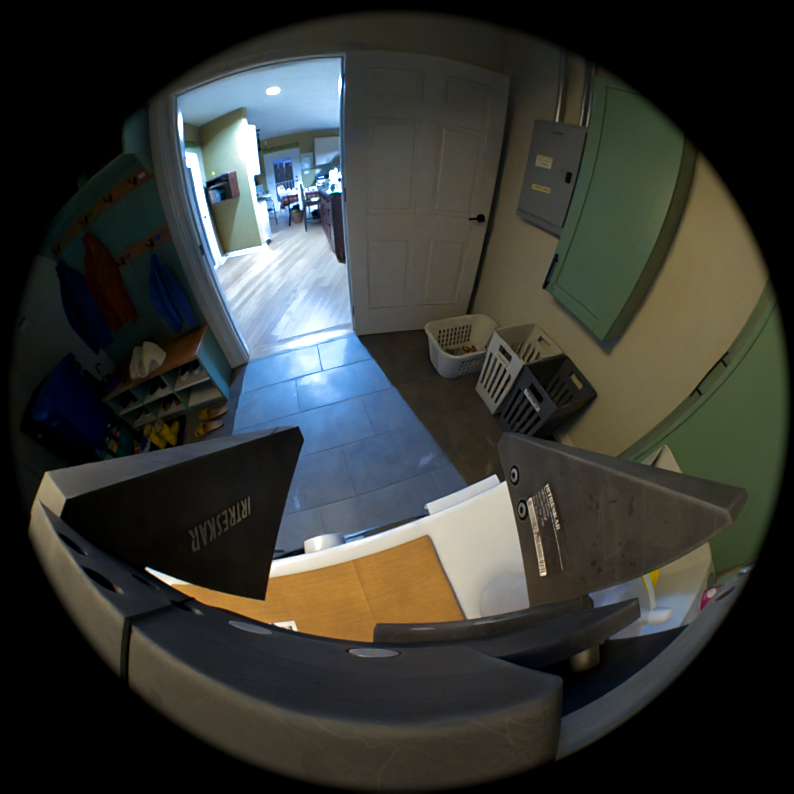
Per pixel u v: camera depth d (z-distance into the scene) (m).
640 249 0.474
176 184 0.577
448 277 1.634
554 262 0.868
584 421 1.194
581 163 0.536
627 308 0.668
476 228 1.333
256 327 2.003
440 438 1.419
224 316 1.367
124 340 1.016
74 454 0.810
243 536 0.055
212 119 1.168
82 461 0.917
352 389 1.607
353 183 0.999
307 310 2.151
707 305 0.357
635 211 0.414
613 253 0.597
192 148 1.309
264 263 2.961
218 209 2.579
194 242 0.902
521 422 1.240
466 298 1.807
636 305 0.679
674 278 0.470
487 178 1.040
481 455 1.359
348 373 1.689
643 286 0.583
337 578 0.205
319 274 2.626
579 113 0.363
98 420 0.989
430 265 1.534
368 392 1.597
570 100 0.332
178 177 0.554
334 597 0.193
